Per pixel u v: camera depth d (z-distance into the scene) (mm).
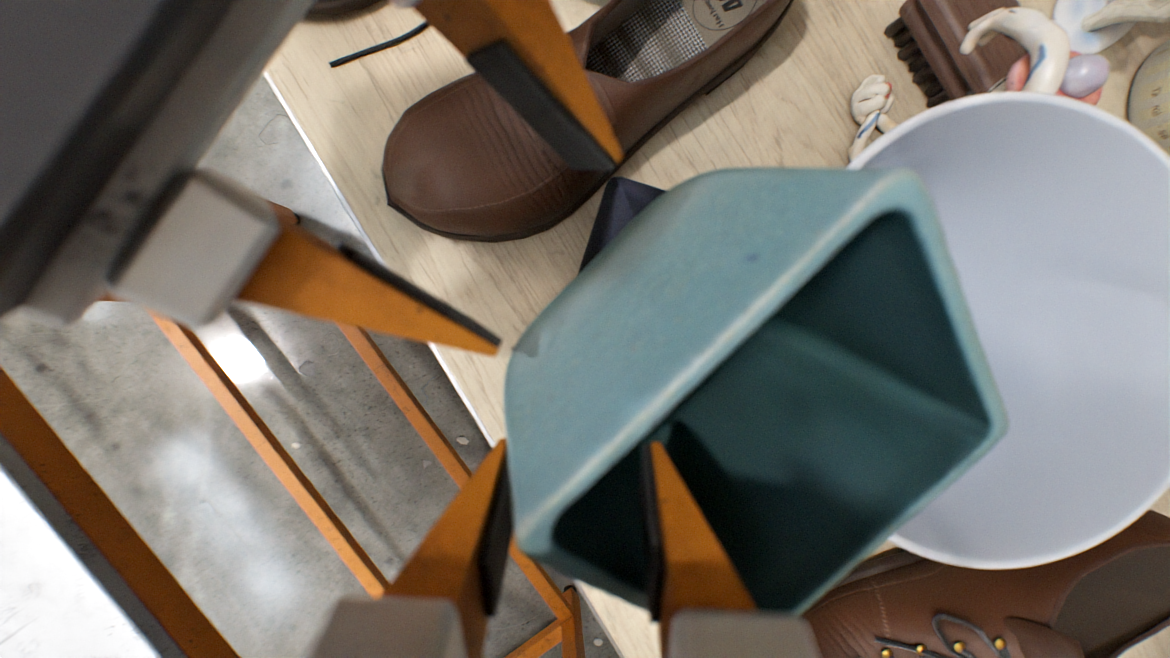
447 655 65
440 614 67
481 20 81
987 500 219
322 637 64
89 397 1169
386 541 1229
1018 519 204
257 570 1213
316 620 1228
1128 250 207
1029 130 193
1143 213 197
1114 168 193
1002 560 186
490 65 89
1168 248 196
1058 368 238
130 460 1182
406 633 65
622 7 281
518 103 97
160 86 53
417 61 317
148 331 1170
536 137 274
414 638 64
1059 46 205
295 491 1075
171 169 62
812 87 333
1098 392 220
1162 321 203
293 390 1197
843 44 333
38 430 369
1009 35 225
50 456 365
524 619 1260
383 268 82
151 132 60
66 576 337
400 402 1080
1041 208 225
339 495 1216
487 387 329
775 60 331
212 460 1193
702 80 292
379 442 1216
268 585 1216
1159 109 327
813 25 331
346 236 1188
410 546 1233
